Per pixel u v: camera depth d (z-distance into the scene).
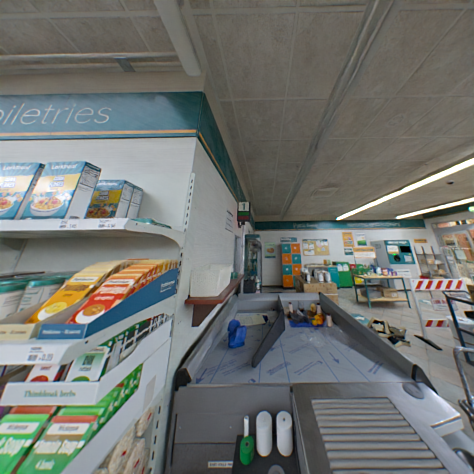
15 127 1.117
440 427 0.528
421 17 1.020
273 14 0.997
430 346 2.264
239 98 1.552
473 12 1.002
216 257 1.490
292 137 2.094
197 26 1.046
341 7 0.976
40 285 0.536
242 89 1.460
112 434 0.434
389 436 0.494
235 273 1.470
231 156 2.246
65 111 1.159
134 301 0.536
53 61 1.226
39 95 1.212
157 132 1.091
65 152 1.065
